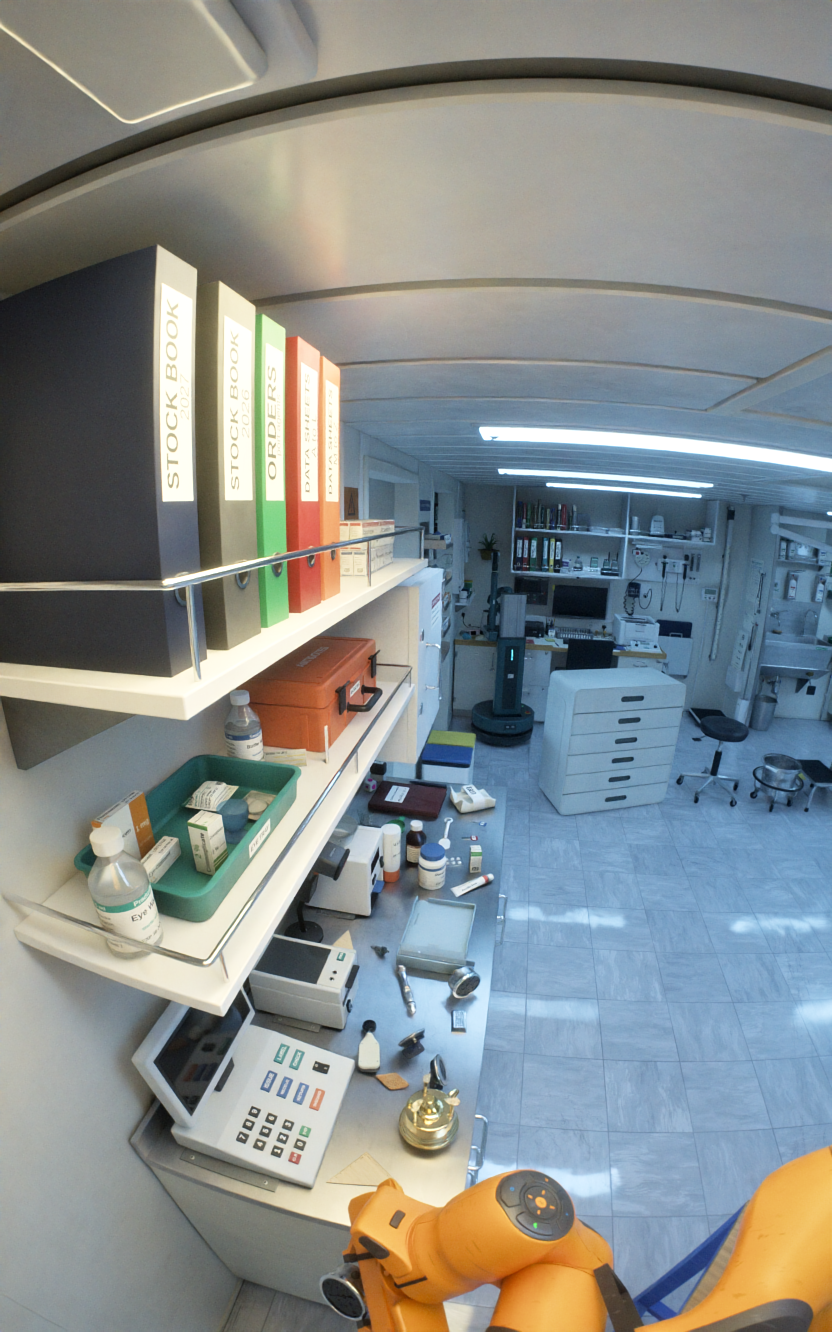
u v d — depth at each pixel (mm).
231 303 364
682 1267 685
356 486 1631
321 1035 918
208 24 118
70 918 451
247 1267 814
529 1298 269
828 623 4540
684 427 1185
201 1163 640
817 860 2681
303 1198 607
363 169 282
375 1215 371
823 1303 176
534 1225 296
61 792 566
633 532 4527
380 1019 961
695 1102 1436
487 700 4714
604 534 4554
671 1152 1274
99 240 335
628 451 1766
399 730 1402
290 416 520
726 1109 1384
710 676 4976
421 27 154
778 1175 268
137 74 138
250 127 232
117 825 572
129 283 282
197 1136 647
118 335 294
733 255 343
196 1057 676
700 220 302
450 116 224
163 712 336
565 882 2709
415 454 2310
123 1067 644
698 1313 202
